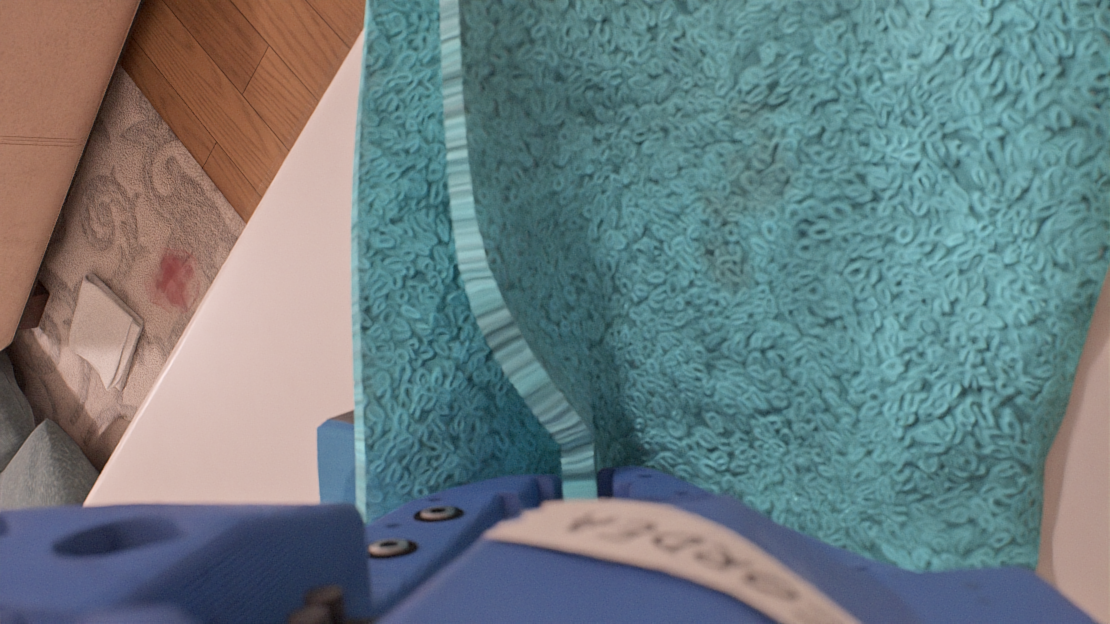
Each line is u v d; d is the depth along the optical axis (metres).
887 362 0.095
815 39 0.094
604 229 0.107
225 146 1.142
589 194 0.105
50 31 1.018
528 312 0.103
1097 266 0.086
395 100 0.106
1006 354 0.089
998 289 0.088
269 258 0.151
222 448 0.164
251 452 0.160
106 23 1.069
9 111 1.051
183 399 0.168
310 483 0.154
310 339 0.149
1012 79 0.085
